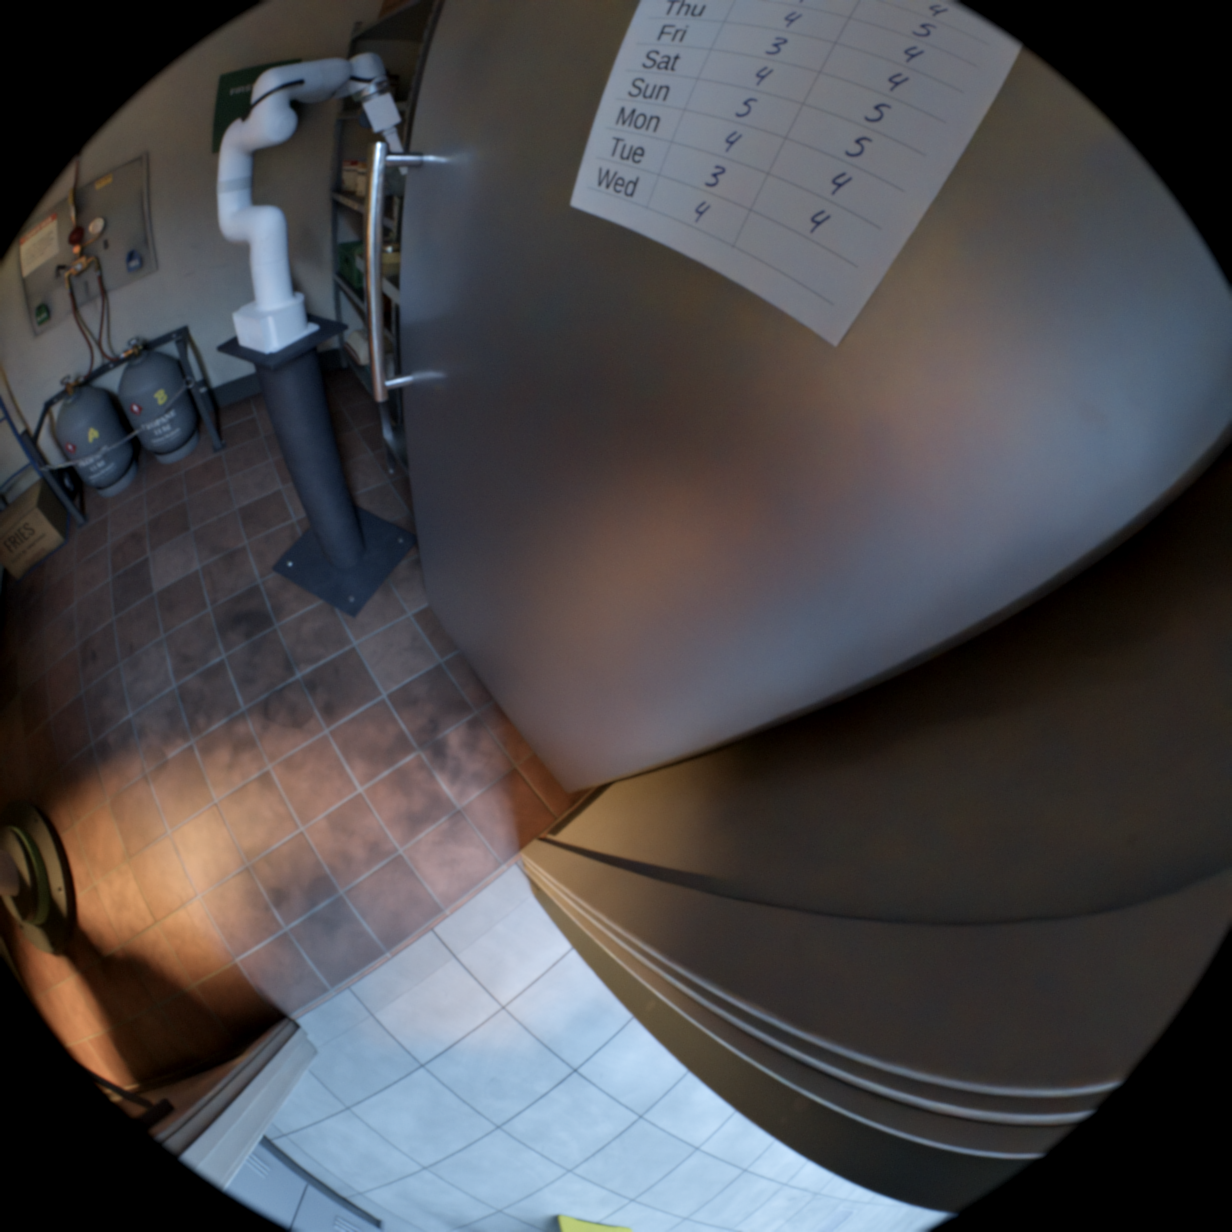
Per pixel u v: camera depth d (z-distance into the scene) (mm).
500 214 242
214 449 1273
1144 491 75
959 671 259
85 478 823
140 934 462
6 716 429
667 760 481
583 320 250
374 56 242
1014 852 107
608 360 255
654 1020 280
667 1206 414
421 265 351
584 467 331
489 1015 749
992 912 94
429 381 465
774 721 309
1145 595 113
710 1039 220
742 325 180
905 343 131
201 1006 447
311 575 1183
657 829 501
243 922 648
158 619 915
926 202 88
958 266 96
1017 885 94
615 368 254
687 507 272
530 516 437
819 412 177
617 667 457
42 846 347
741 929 190
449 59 153
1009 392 108
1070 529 109
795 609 246
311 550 1224
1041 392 97
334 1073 509
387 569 1289
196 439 1241
